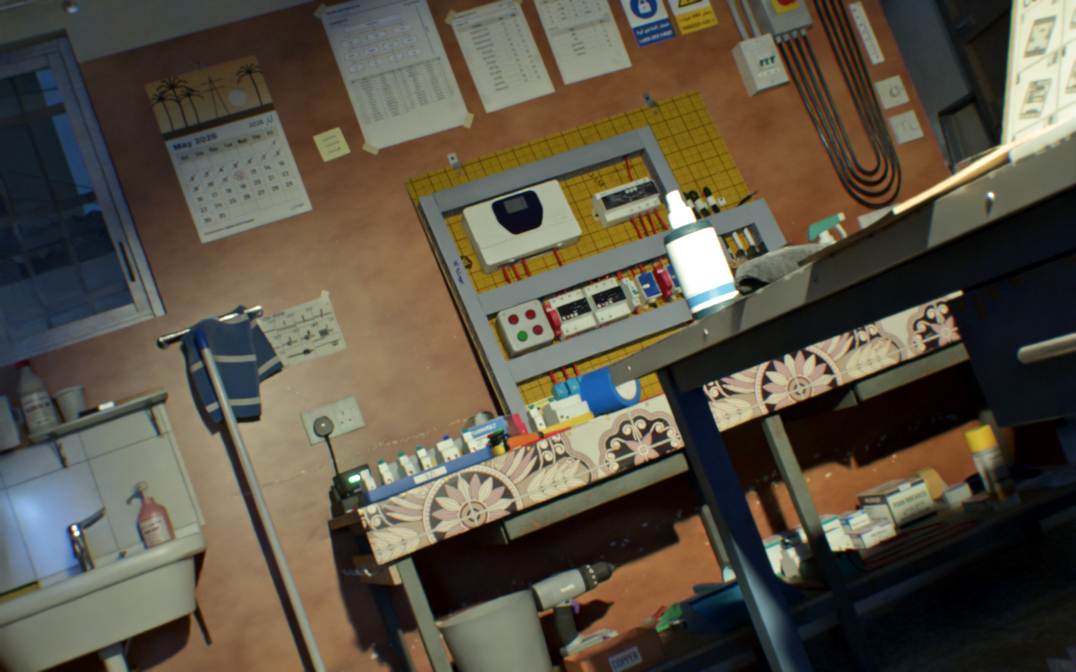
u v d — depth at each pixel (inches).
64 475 132.06
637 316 140.78
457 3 150.16
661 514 145.25
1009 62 72.91
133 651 130.84
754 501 147.90
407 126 146.31
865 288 49.24
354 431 139.35
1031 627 117.42
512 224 141.52
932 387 155.19
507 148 147.98
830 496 150.02
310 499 137.15
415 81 147.41
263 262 140.26
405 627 137.08
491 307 138.59
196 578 133.33
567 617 125.74
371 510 110.53
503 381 136.00
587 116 151.34
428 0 149.44
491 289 141.87
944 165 160.63
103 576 115.31
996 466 128.17
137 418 134.55
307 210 141.98
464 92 148.52
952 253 43.56
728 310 55.59
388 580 114.69
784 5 155.74
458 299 140.25
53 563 130.44
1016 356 41.94
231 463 136.00
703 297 59.69
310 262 141.37
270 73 143.93
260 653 133.47
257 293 139.56
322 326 140.44
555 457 114.84
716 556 145.82
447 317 143.68
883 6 251.57
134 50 141.06
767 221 147.13
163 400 135.57
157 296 139.15
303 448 137.88
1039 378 41.24
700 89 155.09
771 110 156.69
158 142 139.95
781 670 68.66
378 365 141.11
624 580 143.07
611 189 145.87
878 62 160.76
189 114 141.06
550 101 150.64
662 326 140.83
